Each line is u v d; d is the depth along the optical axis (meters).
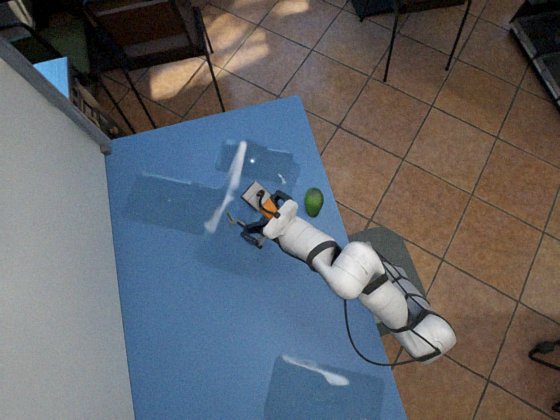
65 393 0.657
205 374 0.918
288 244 0.644
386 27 2.242
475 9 2.286
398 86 2.089
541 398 1.537
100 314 0.861
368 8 2.262
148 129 2.015
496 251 1.758
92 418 0.716
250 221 1.053
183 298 0.983
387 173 1.905
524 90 2.074
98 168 1.064
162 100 2.078
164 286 0.994
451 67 2.133
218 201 1.075
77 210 0.881
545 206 1.832
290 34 2.229
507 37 2.207
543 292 1.688
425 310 0.681
